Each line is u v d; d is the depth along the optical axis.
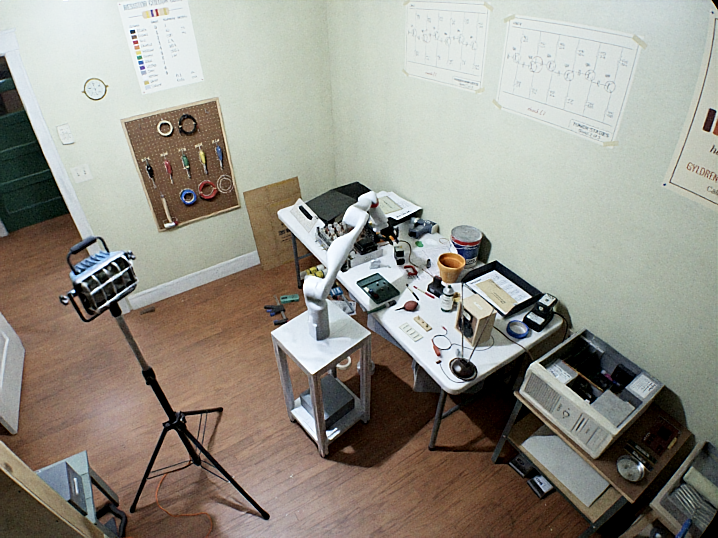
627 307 1.606
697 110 1.130
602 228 1.602
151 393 2.604
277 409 2.456
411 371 2.612
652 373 1.578
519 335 1.812
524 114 1.749
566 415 1.502
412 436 2.251
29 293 3.554
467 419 2.306
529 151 1.798
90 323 3.182
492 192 2.084
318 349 1.830
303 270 3.549
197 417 2.443
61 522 1.262
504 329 1.878
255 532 1.892
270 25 2.687
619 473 1.354
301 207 2.808
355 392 2.515
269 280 3.469
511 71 1.724
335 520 1.918
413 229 2.521
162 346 2.937
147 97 2.548
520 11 1.571
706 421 1.387
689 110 1.154
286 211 2.924
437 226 2.544
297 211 2.839
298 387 2.575
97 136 2.515
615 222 1.541
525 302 1.941
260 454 2.228
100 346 2.971
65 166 2.505
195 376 2.698
